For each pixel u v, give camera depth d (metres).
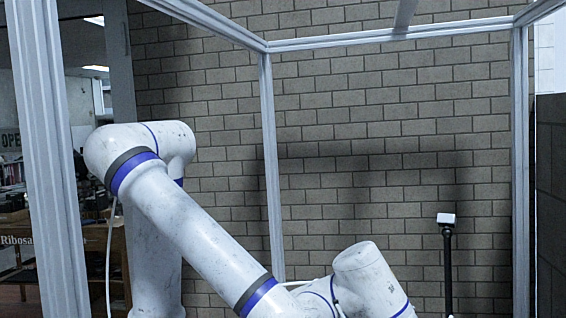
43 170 0.376
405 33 1.068
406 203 1.309
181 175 1.132
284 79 1.338
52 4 0.382
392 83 1.279
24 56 0.373
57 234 0.380
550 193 1.139
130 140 0.965
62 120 0.389
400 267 1.333
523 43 1.003
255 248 1.417
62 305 0.387
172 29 1.389
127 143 0.954
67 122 0.395
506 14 1.200
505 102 1.226
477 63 1.228
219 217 1.429
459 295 1.309
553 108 1.098
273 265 1.210
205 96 1.392
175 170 1.104
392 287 0.835
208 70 1.381
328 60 1.306
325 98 1.321
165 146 1.060
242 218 1.414
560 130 1.066
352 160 1.326
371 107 1.298
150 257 1.114
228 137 1.393
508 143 1.236
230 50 1.360
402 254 1.328
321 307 0.835
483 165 1.255
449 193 1.282
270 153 1.183
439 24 1.041
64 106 0.392
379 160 1.310
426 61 1.254
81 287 0.404
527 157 1.028
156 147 1.034
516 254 1.059
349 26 1.284
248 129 1.377
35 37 0.363
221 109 1.387
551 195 1.133
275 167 1.178
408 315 0.834
